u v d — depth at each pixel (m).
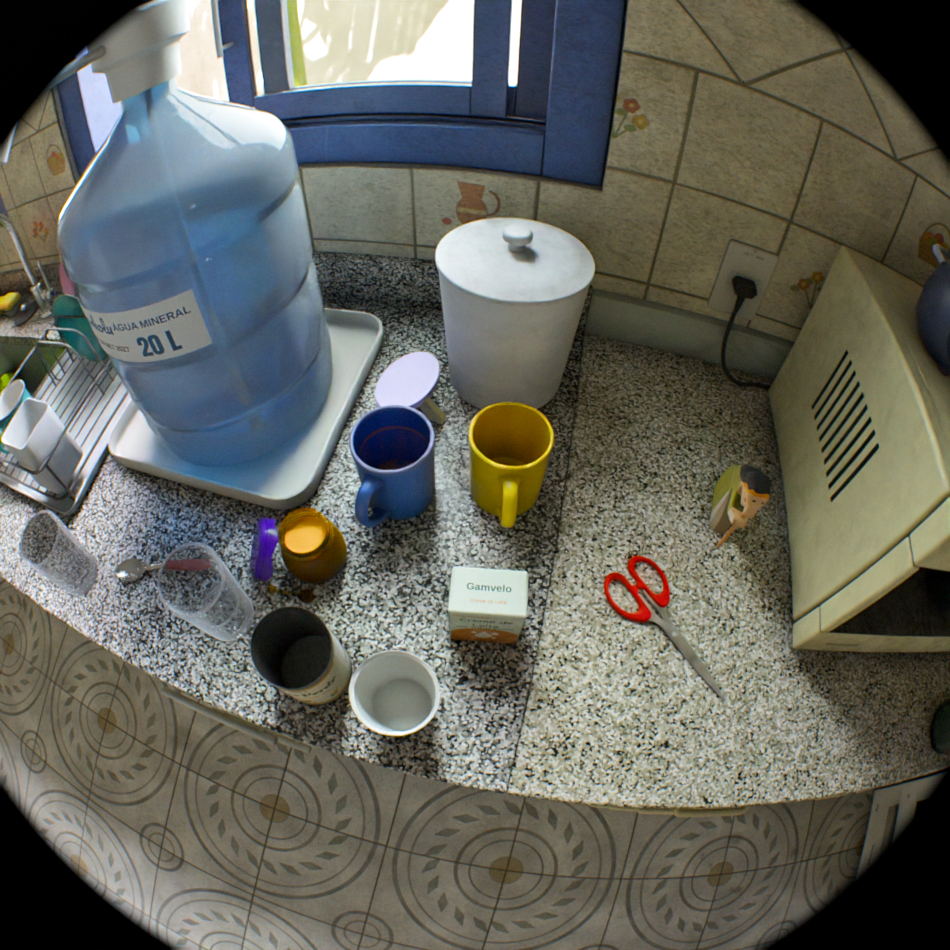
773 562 0.531
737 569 0.527
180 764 1.086
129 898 0.770
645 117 0.460
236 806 1.040
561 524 0.560
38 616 1.269
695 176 0.504
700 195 0.522
